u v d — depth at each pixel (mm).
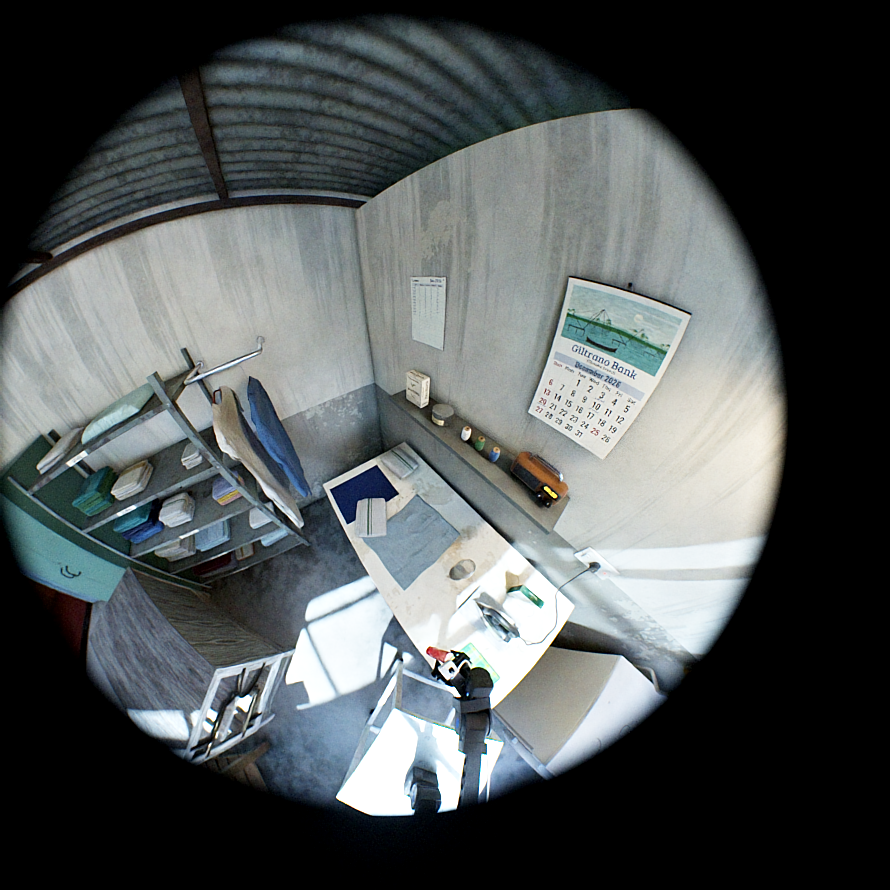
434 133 291
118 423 427
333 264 948
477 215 394
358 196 773
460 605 613
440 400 940
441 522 946
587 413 372
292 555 1451
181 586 824
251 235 645
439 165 366
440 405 833
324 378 1308
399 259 749
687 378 148
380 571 776
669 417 196
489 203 346
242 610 1001
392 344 1108
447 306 666
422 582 720
